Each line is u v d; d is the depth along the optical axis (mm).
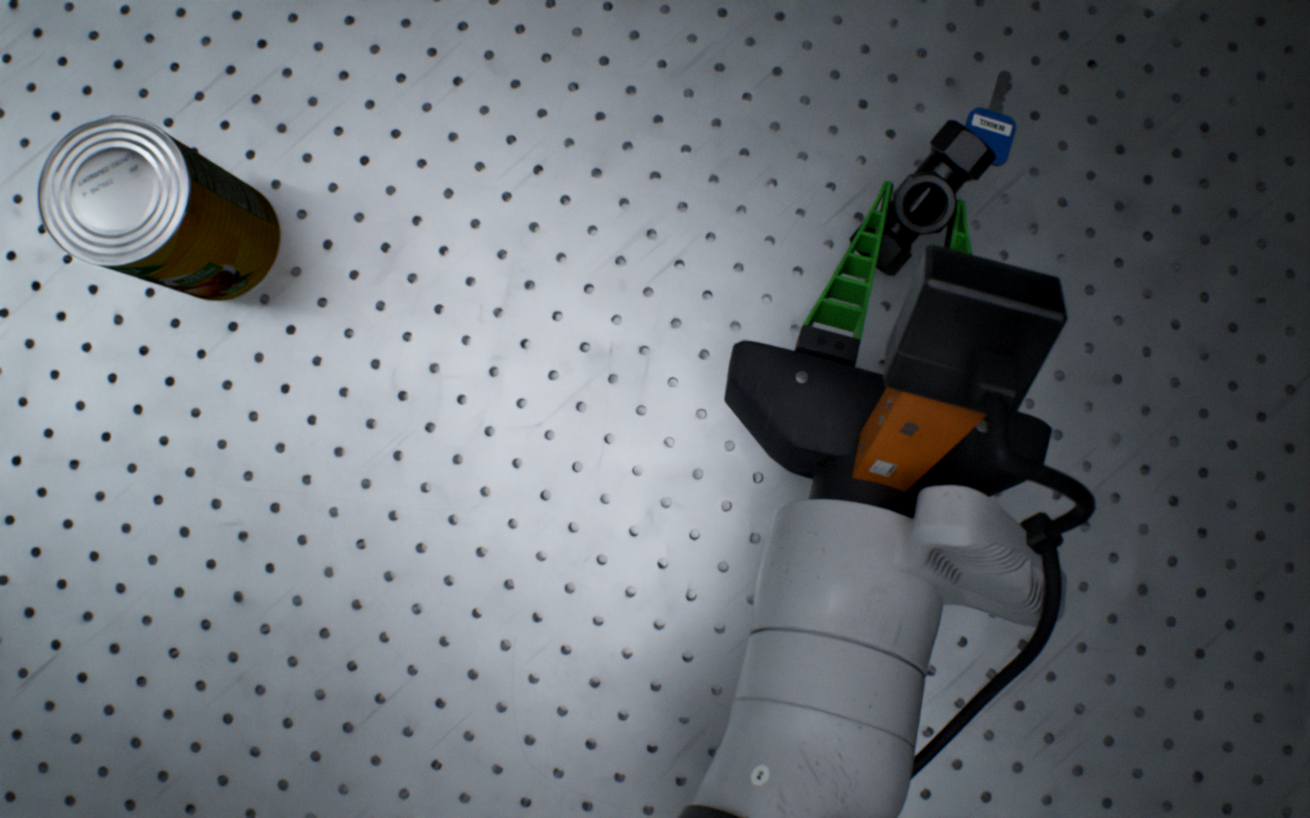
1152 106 532
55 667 505
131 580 509
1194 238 525
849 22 535
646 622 507
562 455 515
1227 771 500
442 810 499
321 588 508
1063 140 530
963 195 527
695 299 522
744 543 511
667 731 502
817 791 287
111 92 532
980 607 339
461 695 504
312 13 536
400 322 521
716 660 505
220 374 518
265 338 520
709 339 520
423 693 504
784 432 371
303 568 509
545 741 502
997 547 295
